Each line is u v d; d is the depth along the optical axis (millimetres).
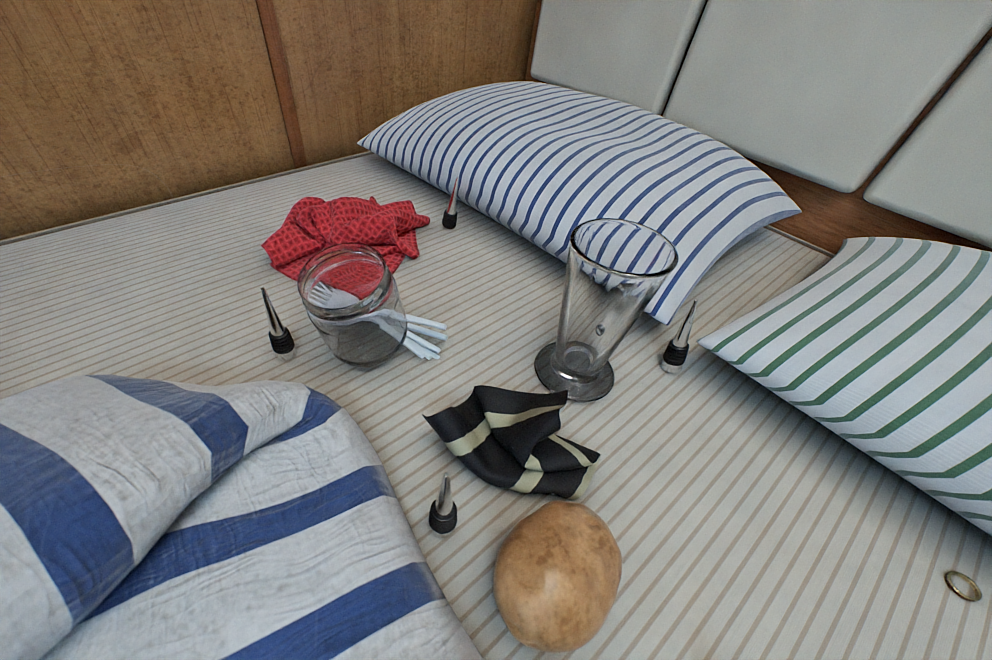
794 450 377
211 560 241
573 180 490
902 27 485
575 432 378
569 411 394
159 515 216
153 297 463
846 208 617
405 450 357
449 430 325
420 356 409
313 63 656
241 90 617
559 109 605
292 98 663
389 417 379
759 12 573
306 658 212
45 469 209
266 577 235
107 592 203
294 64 640
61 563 183
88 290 465
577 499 334
